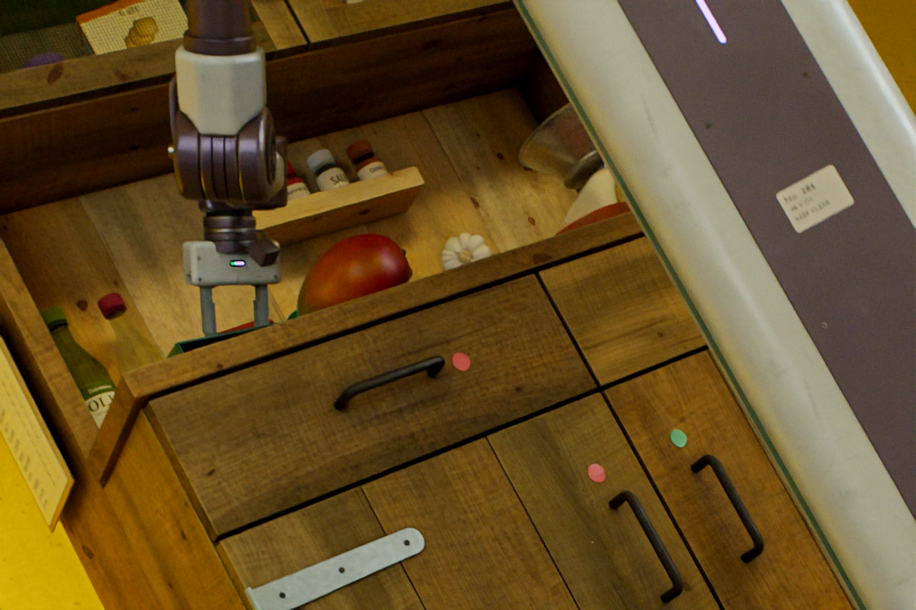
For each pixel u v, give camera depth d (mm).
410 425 1657
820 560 1829
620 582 1702
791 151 1106
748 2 1119
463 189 2339
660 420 1799
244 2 1503
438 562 1617
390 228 2260
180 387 1565
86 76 1851
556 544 1684
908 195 1101
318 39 2012
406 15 2087
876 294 1094
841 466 1086
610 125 1133
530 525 1679
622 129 1126
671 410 1811
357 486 1634
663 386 1818
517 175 2391
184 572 1633
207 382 1575
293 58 2014
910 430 1083
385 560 1588
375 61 2134
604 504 1728
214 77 1509
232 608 1560
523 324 1763
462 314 1733
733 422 1843
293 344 1623
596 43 1125
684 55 1117
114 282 2048
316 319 1644
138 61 1888
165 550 1655
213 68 1504
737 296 1103
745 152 1108
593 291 1821
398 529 1610
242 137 1542
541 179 2408
